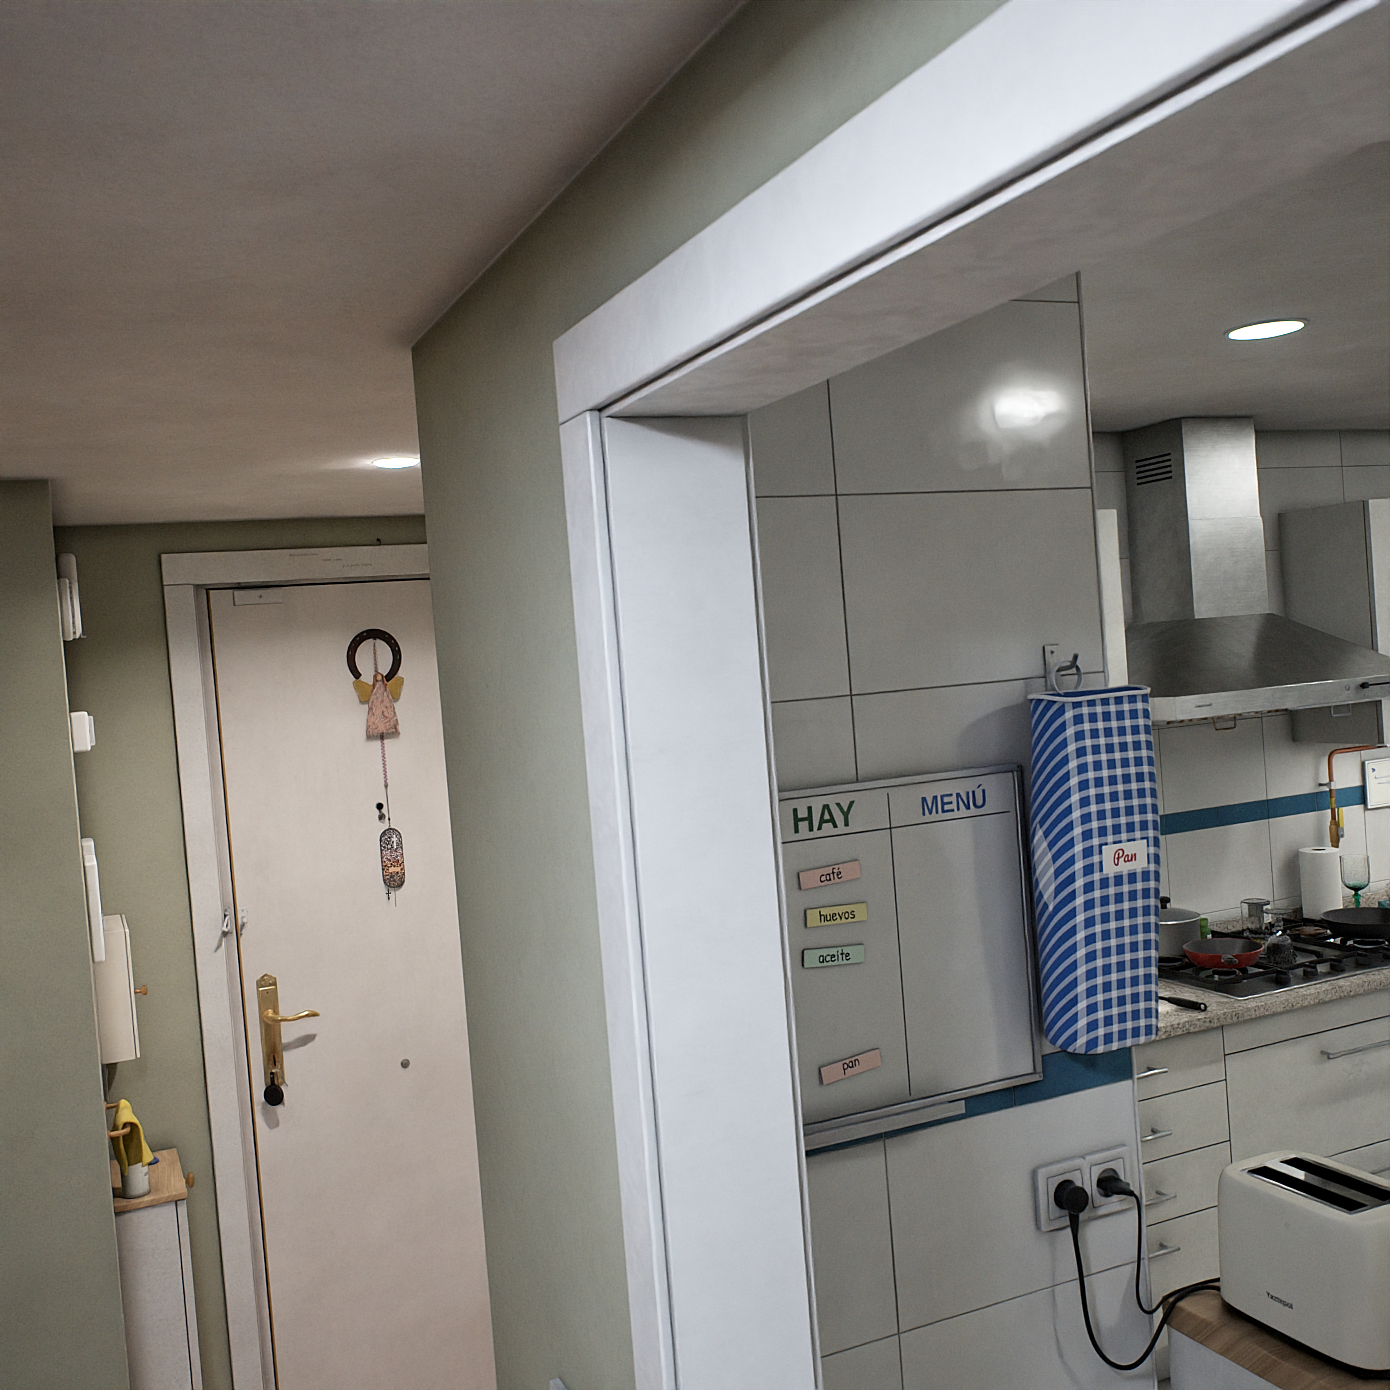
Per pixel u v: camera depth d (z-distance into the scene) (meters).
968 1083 1.837
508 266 1.315
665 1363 1.148
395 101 0.962
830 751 1.767
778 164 0.834
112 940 2.842
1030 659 1.890
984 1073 1.847
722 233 0.881
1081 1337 1.918
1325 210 1.976
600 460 1.130
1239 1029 3.506
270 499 2.921
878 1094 1.783
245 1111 3.302
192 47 0.859
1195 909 4.200
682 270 0.939
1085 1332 1.921
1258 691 3.656
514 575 1.377
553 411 1.233
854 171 0.737
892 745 1.803
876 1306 1.790
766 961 1.179
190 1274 2.876
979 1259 1.852
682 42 0.905
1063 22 0.582
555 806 1.319
